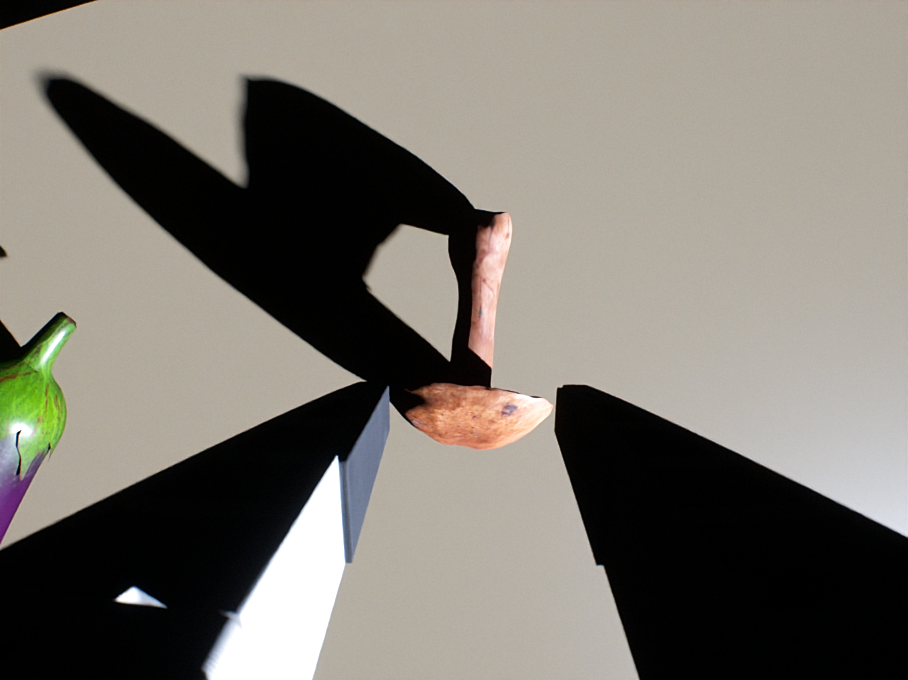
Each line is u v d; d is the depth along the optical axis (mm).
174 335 143
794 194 153
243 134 142
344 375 147
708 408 155
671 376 154
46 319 140
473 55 145
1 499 119
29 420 118
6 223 138
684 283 153
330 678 152
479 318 131
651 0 147
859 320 157
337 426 75
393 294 147
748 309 154
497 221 131
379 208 145
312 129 143
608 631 158
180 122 140
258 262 144
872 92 154
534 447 152
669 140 150
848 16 152
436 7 143
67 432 143
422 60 144
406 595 152
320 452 65
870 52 153
